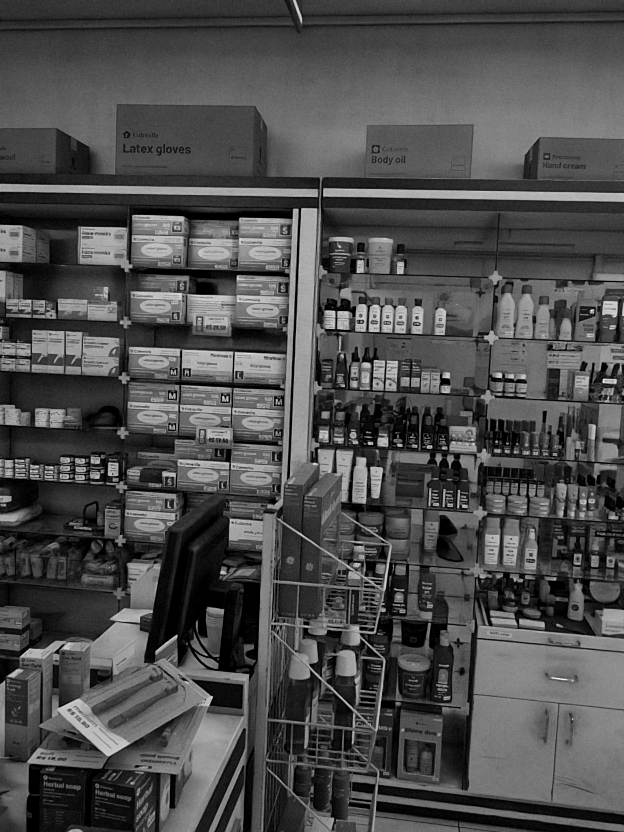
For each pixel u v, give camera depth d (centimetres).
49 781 94.5
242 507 277.4
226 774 122.8
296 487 139.2
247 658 173.4
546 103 280.3
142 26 297.4
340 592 273.9
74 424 283.5
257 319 270.3
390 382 264.7
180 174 270.2
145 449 299.9
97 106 304.2
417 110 287.0
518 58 280.5
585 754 261.9
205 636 185.0
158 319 275.1
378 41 287.0
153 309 275.1
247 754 141.3
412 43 285.4
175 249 272.1
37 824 99.8
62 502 317.3
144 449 310.5
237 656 167.3
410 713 276.7
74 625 320.9
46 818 95.0
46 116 307.5
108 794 93.0
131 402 278.8
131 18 296.9
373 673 274.1
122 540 281.2
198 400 276.3
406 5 275.2
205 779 115.9
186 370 275.8
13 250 281.8
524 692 263.2
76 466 284.6
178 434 308.0
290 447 271.4
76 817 94.6
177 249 272.0
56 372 282.4
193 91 298.3
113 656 118.8
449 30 283.1
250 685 146.3
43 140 277.0
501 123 283.1
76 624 320.7
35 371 284.0
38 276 311.1
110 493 314.0
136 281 305.5
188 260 276.9
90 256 277.3
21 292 294.5
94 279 307.9
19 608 297.7
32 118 308.4
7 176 274.9
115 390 310.3
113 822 93.2
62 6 288.9
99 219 305.6
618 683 258.5
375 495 268.8
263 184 262.1
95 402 311.9
